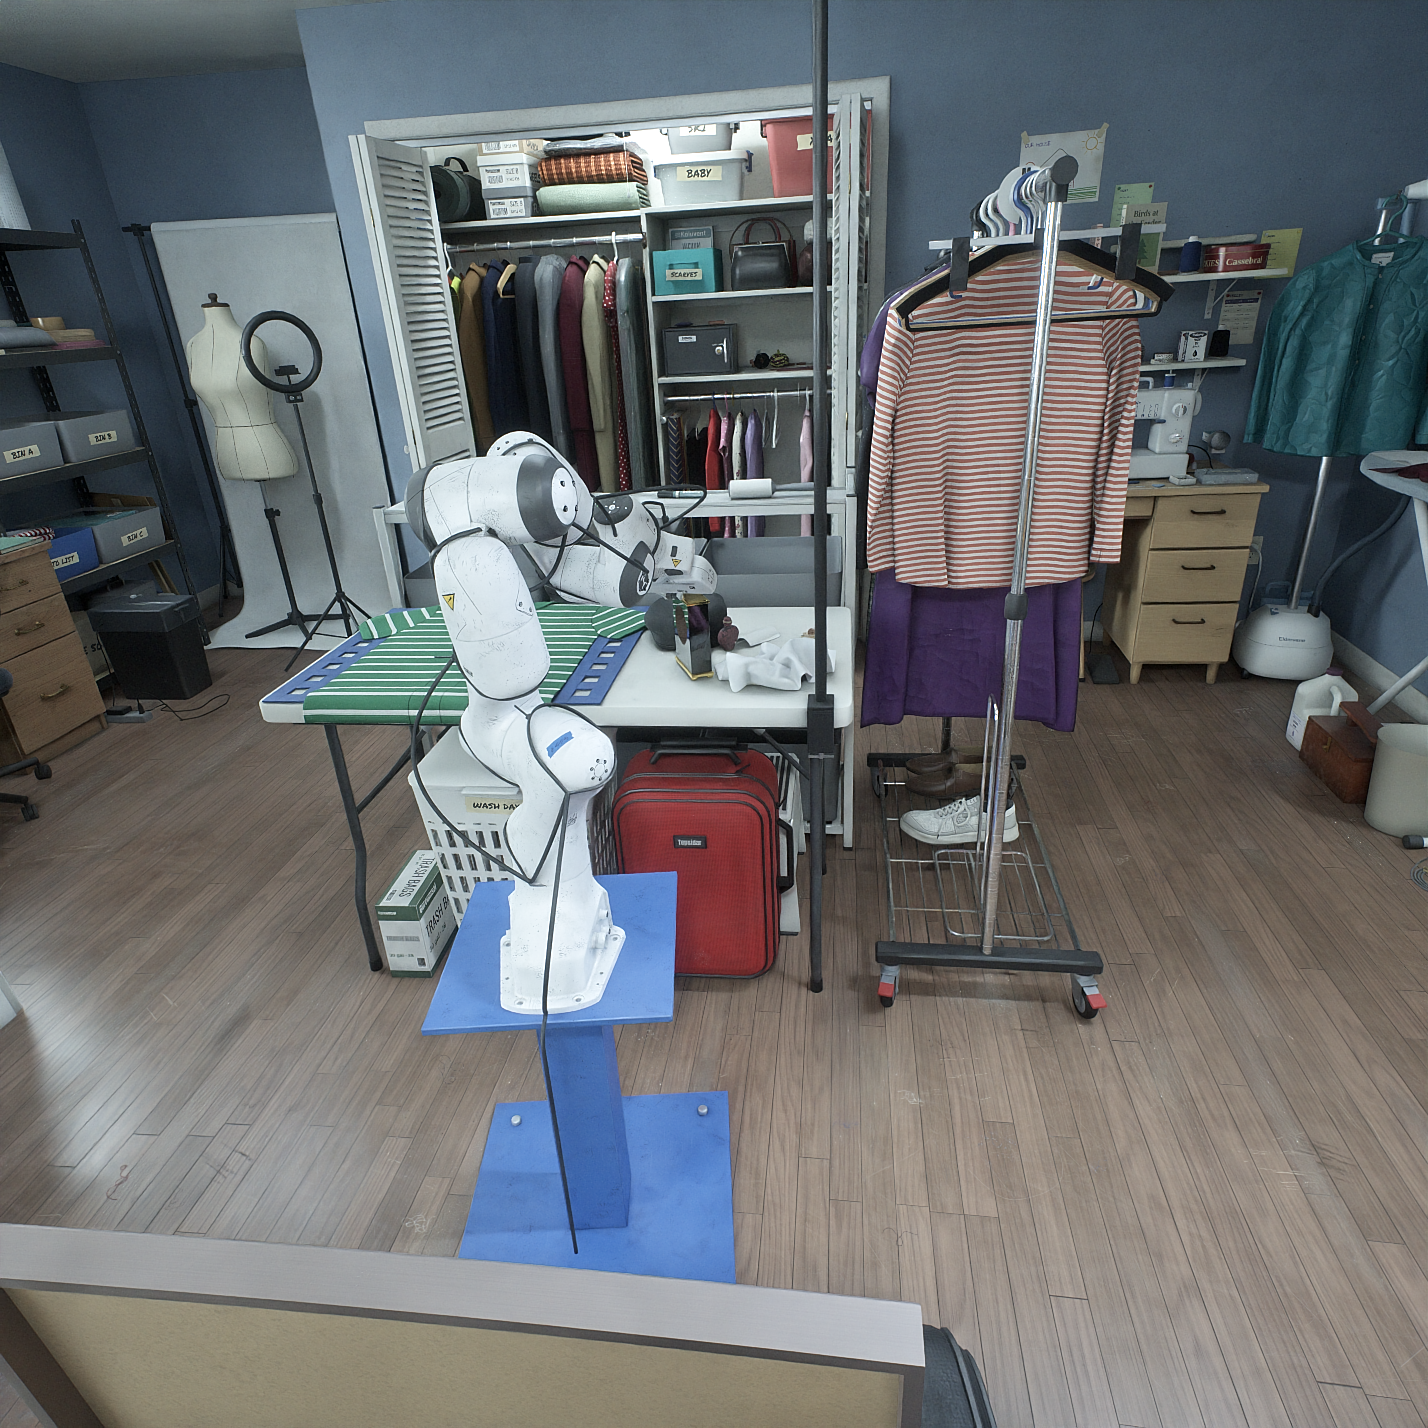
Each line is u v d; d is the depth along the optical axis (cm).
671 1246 155.0
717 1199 162.3
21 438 356.9
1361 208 324.4
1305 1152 167.2
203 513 515.8
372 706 185.0
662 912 144.7
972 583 204.9
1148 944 219.0
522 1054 197.5
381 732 351.6
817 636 168.5
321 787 313.5
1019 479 195.4
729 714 176.4
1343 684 291.6
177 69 418.1
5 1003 216.4
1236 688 346.2
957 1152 170.0
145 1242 59.8
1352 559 357.8
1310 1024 194.3
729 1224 158.0
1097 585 389.3
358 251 373.2
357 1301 55.5
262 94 426.9
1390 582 333.4
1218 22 308.7
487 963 135.9
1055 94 321.9
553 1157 172.1
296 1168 175.1
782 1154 171.5
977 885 220.1
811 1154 171.2
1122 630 360.8
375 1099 188.8
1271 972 208.7
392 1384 63.9
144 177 448.7
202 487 511.3
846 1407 57.8
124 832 293.3
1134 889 238.4
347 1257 57.9
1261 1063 185.6
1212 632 339.1
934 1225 157.4
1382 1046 188.3
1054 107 323.4
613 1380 59.9
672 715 178.1
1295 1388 133.5
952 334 182.9
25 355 358.1
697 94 334.2
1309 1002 200.0
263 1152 178.9
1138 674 352.8
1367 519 348.3
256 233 431.3
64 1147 183.2
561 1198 164.3
